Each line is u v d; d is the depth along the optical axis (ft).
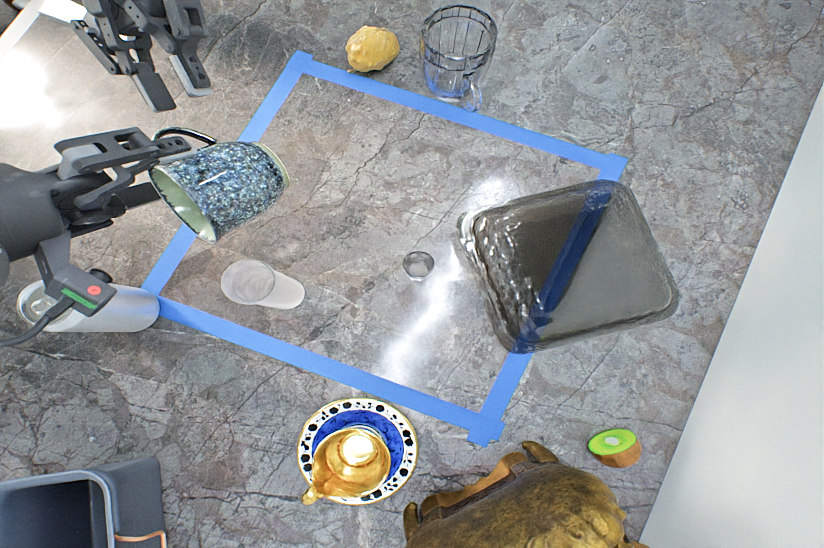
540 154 2.167
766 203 2.113
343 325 2.011
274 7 2.335
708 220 2.098
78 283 1.039
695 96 2.223
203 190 1.276
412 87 2.240
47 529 1.648
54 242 1.069
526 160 2.161
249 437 1.920
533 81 2.244
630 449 1.734
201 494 1.877
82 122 2.212
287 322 2.015
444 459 1.899
